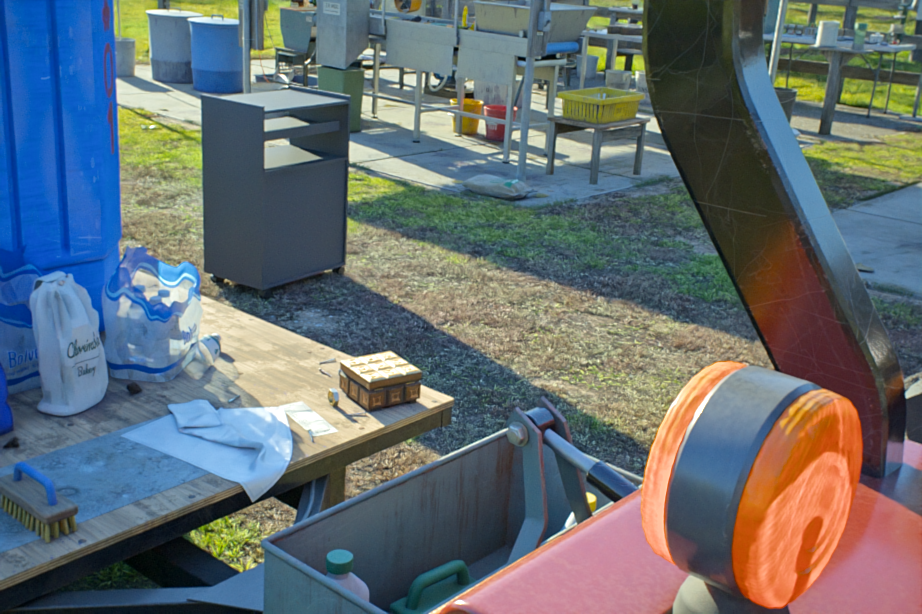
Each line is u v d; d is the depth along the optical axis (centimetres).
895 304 569.7
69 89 282.7
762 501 55.3
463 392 434.4
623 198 776.8
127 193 703.0
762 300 83.7
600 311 539.1
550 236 668.8
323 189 541.7
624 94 851.6
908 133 1116.1
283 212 522.1
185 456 244.7
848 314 80.8
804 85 1422.8
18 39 270.0
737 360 486.3
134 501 225.5
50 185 285.7
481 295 552.8
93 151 292.0
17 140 276.2
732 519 56.2
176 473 237.4
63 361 257.3
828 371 83.2
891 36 1248.8
